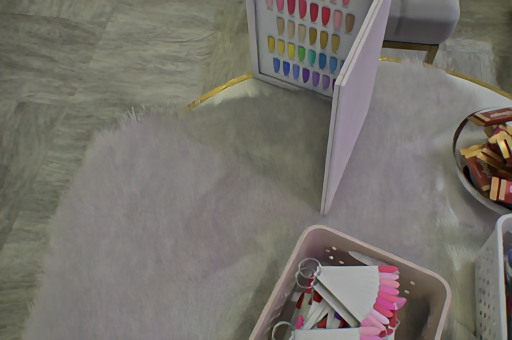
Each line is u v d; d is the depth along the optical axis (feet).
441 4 3.647
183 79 5.177
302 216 2.318
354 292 1.849
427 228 2.300
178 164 2.443
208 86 5.123
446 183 2.497
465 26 5.724
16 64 5.272
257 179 2.378
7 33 5.553
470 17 5.818
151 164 2.417
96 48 5.431
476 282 2.134
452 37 5.611
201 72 5.239
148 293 2.020
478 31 5.676
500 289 1.825
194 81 5.162
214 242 2.179
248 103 2.666
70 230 2.238
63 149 4.634
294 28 2.475
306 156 2.470
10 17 5.712
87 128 4.782
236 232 2.230
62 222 2.271
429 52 4.026
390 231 2.248
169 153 2.450
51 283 2.079
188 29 5.632
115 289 2.021
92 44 5.467
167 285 2.048
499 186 2.273
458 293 2.165
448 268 2.218
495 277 1.924
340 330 1.761
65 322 1.945
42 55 5.357
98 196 2.288
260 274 2.138
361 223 2.282
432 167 2.519
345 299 1.827
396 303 1.899
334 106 1.647
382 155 2.454
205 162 2.425
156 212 2.260
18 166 4.516
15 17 5.713
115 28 5.625
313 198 2.346
